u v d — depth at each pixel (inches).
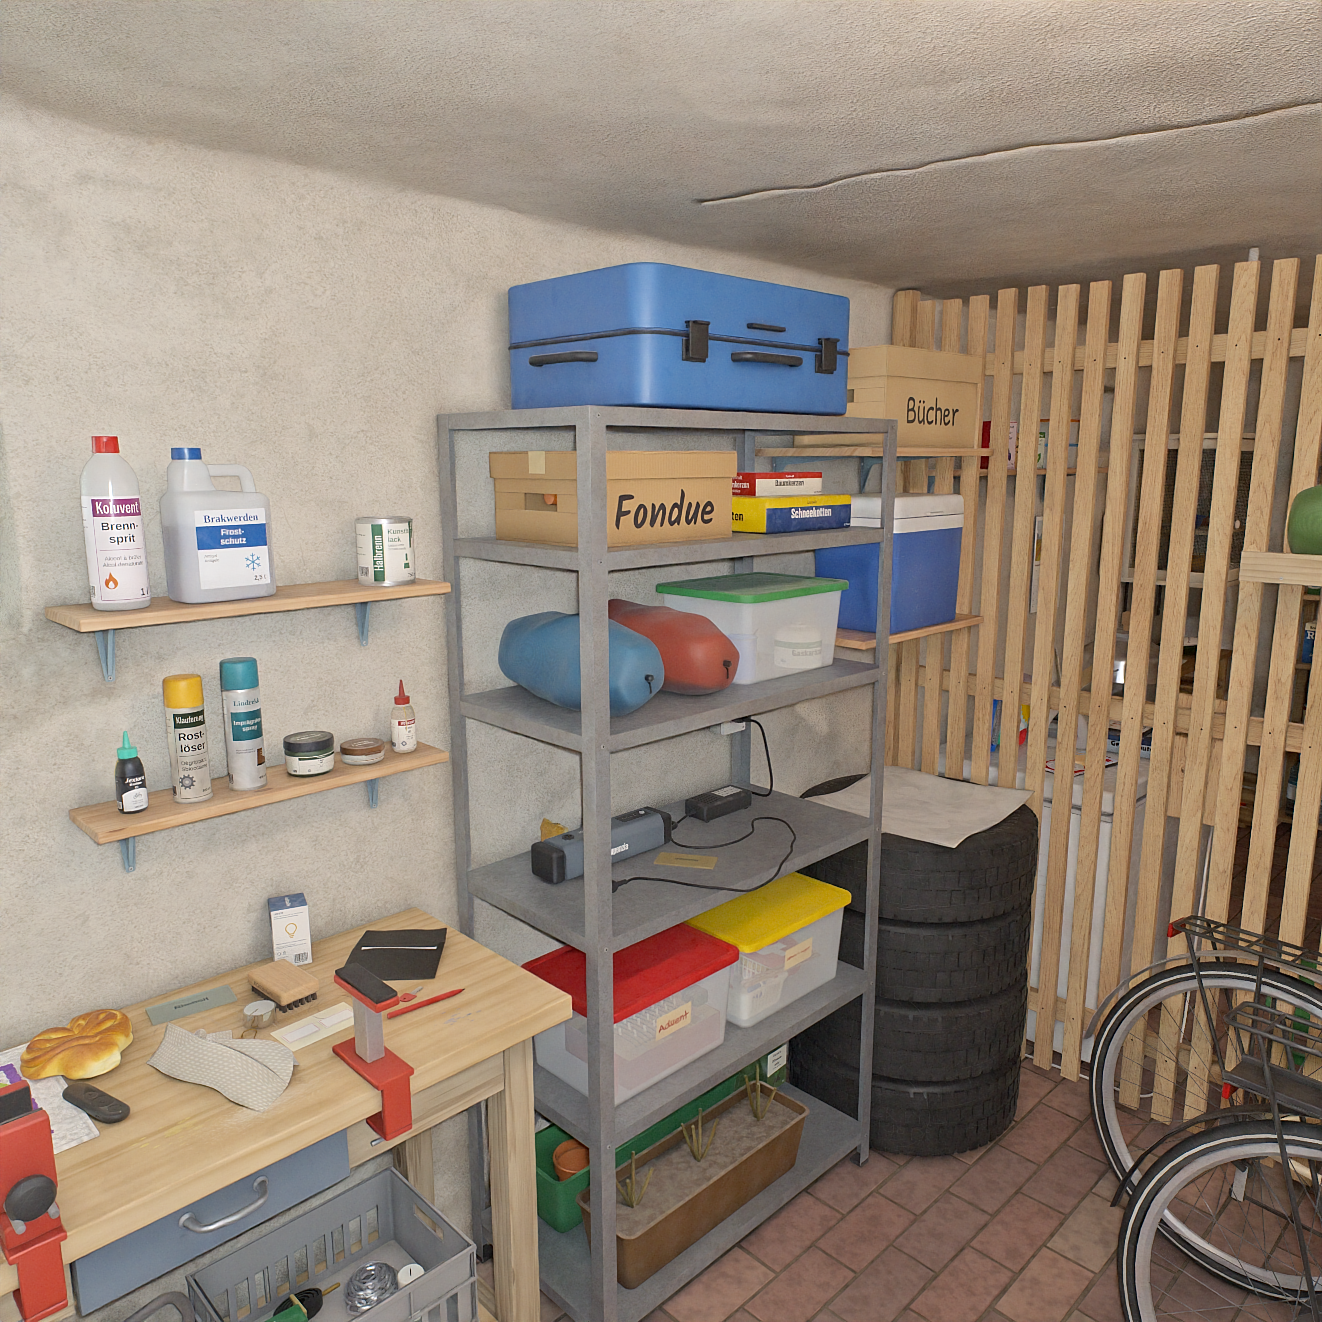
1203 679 98.50
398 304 74.10
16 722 60.57
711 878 83.35
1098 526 165.72
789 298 77.99
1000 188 72.79
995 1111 104.74
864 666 93.38
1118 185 71.82
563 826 86.42
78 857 63.95
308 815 74.90
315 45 47.23
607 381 71.47
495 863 86.53
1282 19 44.62
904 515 99.40
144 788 62.21
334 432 72.26
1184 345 96.49
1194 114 57.24
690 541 76.62
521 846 89.38
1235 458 93.94
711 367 73.05
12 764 60.86
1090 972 115.99
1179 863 102.47
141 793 61.98
